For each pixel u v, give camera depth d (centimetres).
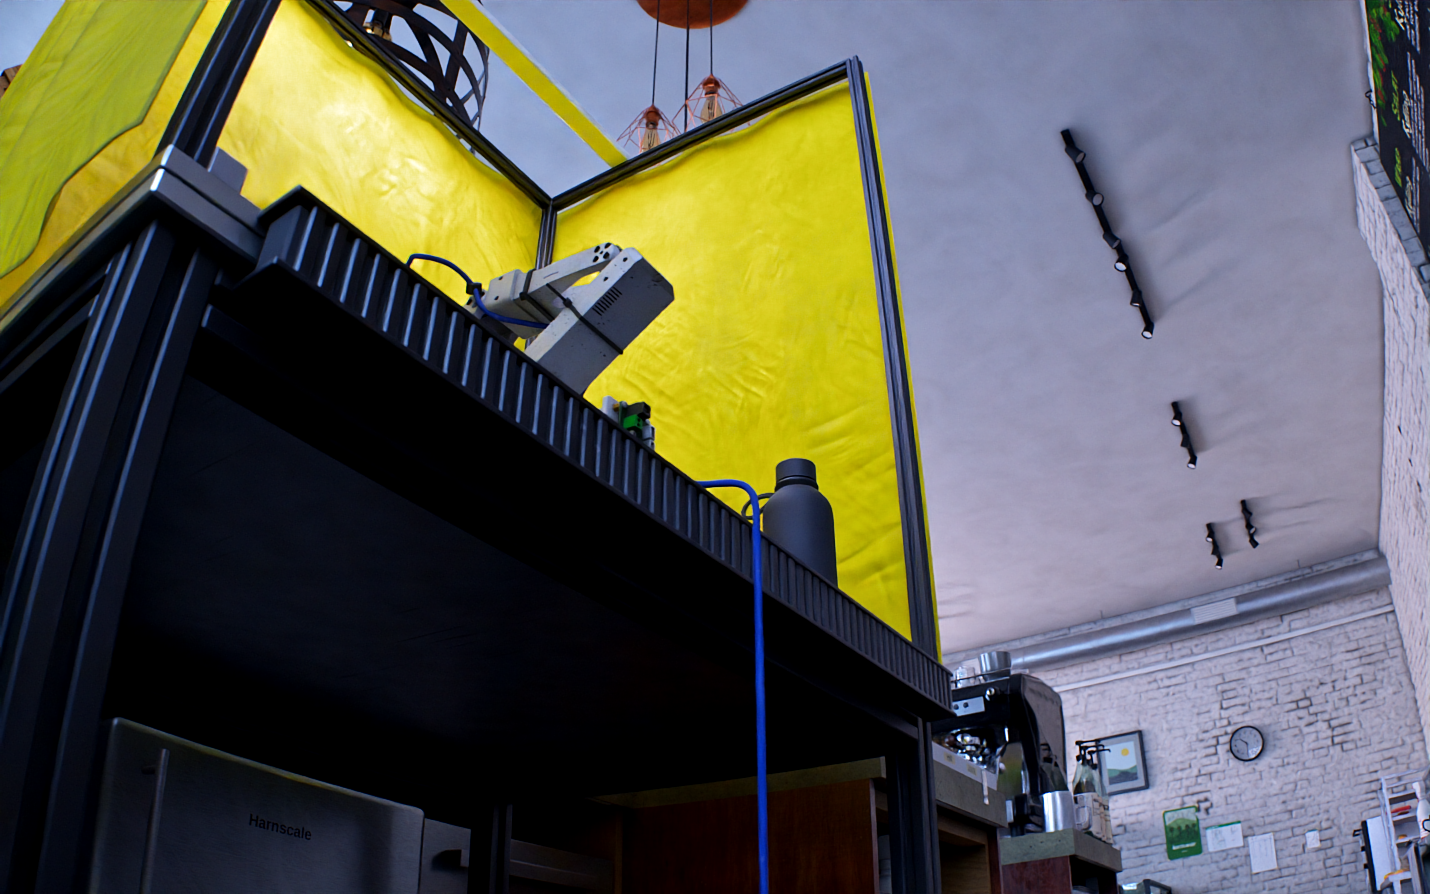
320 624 77.9
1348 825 685.1
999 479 652.7
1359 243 441.9
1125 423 592.4
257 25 43.3
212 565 68.2
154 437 35.3
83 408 33.0
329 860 110.5
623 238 161.8
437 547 65.0
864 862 144.5
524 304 82.0
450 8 137.1
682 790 166.9
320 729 101.5
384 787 161.2
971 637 911.1
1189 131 389.8
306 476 56.8
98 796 88.8
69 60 56.1
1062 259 465.3
